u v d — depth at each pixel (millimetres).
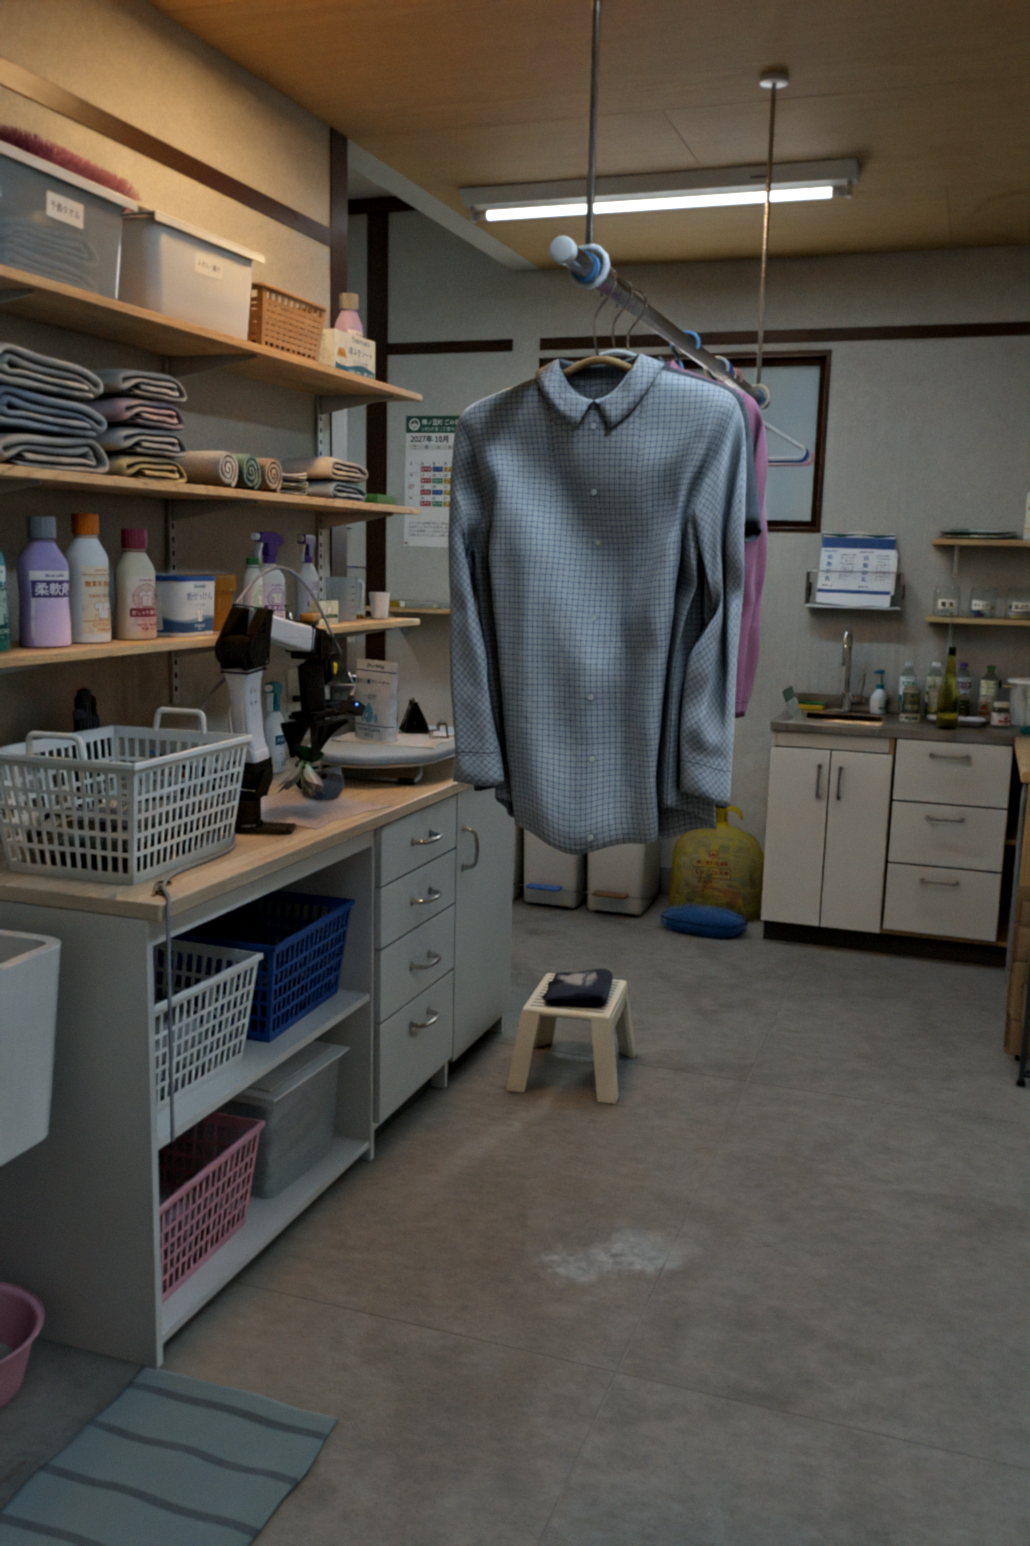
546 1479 2031
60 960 2215
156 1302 2262
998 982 4517
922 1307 2527
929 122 3460
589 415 1943
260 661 2623
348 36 2977
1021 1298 2566
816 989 4396
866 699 5170
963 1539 1927
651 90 3273
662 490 1934
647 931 5033
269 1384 2246
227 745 2454
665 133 3601
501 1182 2990
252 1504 1949
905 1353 2378
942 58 3022
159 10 2859
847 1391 2265
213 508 2992
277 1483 1991
